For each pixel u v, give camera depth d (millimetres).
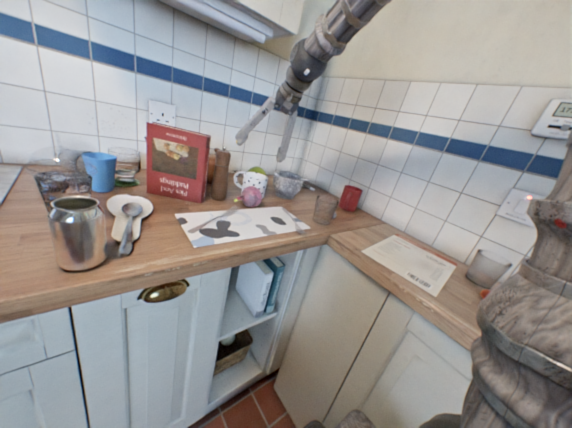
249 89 995
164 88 816
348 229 820
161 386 643
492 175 712
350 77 1077
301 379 962
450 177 795
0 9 563
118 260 428
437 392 561
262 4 608
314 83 1180
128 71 741
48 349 417
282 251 636
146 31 726
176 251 490
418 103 856
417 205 883
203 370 726
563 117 582
